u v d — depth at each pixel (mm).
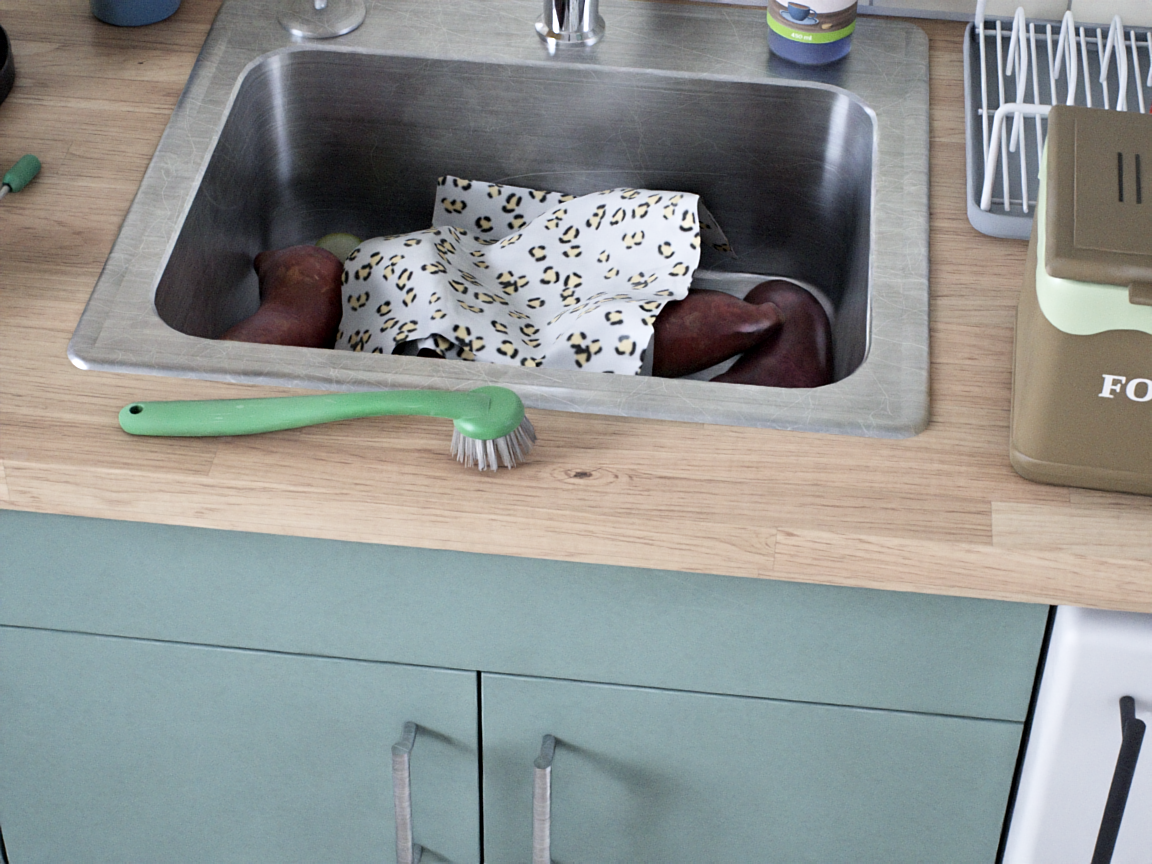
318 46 1738
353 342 1652
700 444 1404
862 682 1478
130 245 1541
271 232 1796
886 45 1750
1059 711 1420
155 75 1706
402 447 1398
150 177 1600
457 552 1444
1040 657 1484
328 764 1589
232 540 1460
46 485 1391
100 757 1613
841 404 1431
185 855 1673
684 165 1762
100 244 1548
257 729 1574
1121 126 1375
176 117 1657
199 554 1471
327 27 1744
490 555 1443
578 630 1477
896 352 1471
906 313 1500
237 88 1695
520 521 1366
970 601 1422
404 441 1402
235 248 1701
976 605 1424
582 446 1401
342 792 1607
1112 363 1312
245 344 1466
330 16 1754
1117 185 1328
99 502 1395
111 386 1436
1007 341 1485
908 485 1379
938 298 1518
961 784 1530
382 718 1552
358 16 1759
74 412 1417
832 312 1778
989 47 1748
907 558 1350
